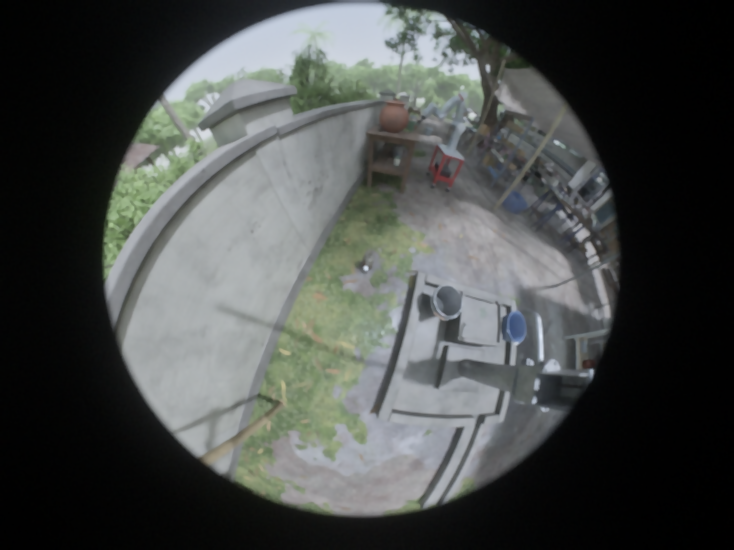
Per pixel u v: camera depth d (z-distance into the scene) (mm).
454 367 760
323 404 722
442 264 1277
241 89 206
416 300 1018
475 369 596
